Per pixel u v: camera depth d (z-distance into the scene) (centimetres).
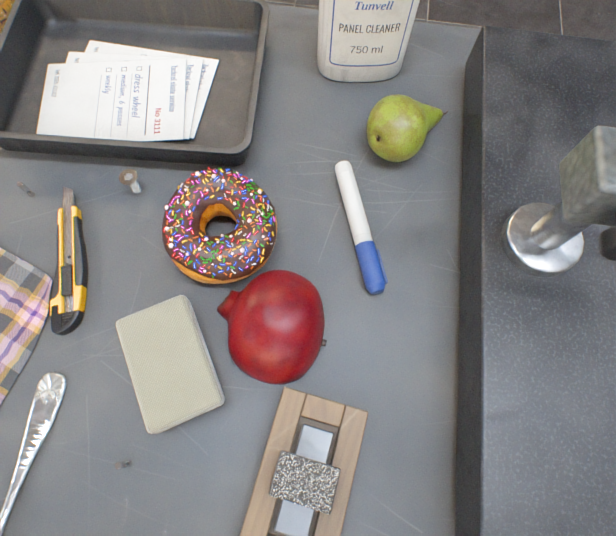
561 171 27.3
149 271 39.3
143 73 46.0
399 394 36.1
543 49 41.1
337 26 40.5
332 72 45.9
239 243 35.6
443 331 38.0
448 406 35.8
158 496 33.2
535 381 30.6
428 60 48.4
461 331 36.0
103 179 42.5
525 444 29.1
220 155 40.4
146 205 41.6
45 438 34.4
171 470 33.8
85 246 39.9
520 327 31.9
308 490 30.2
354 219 39.7
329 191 42.5
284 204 41.9
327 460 33.2
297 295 34.4
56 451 34.1
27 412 35.0
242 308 34.2
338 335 37.7
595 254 34.0
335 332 37.7
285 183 42.7
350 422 33.2
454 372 36.8
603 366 31.0
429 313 38.5
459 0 162.4
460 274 39.8
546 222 30.9
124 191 42.1
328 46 43.0
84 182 42.3
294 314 33.5
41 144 40.8
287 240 40.6
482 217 35.0
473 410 31.1
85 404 35.3
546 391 30.3
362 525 32.8
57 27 48.6
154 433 32.3
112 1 46.5
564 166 27.0
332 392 36.0
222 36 48.6
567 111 38.7
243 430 34.9
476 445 29.8
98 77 45.7
